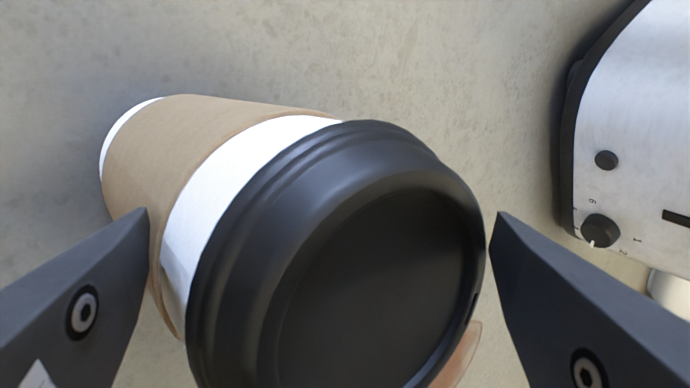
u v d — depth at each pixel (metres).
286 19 0.181
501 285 0.098
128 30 0.148
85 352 0.076
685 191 0.280
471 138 0.278
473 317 0.347
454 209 0.097
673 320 0.067
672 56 0.278
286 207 0.077
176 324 0.092
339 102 0.209
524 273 0.088
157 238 0.095
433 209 0.094
